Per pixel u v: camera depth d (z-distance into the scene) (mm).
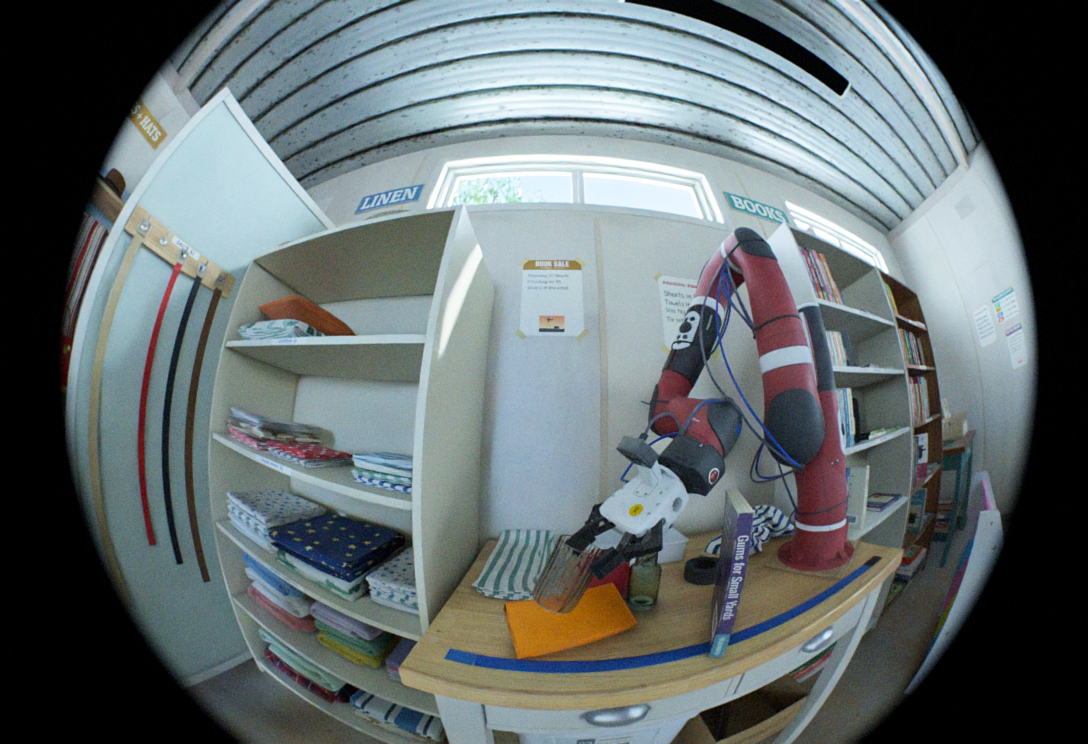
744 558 232
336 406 845
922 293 847
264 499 538
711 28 442
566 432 831
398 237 628
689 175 1166
